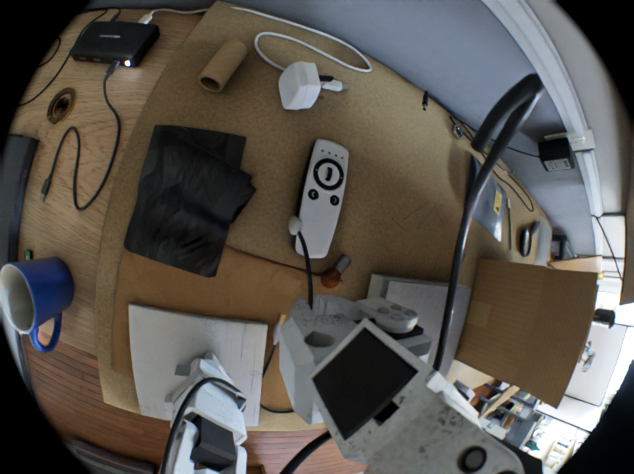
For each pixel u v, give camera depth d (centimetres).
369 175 30.6
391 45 27.2
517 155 41.8
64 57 13.9
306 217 25.3
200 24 20.5
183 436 9.3
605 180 28.4
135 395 19.1
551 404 17.4
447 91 33.2
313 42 26.8
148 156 18.0
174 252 21.0
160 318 20.3
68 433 49.9
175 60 20.1
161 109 20.3
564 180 39.8
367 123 30.4
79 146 18.5
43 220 16.6
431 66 28.9
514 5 11.1
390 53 29.0
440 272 36.7
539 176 44.8
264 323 24.9
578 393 123.8
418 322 29.8
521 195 51.6
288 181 26.5
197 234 22.6
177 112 21.1
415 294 29.3
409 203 33.4
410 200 33.5
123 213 19.4
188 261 21.6
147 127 19.8
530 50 16.1
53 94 14.7
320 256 26.3
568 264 26.2
